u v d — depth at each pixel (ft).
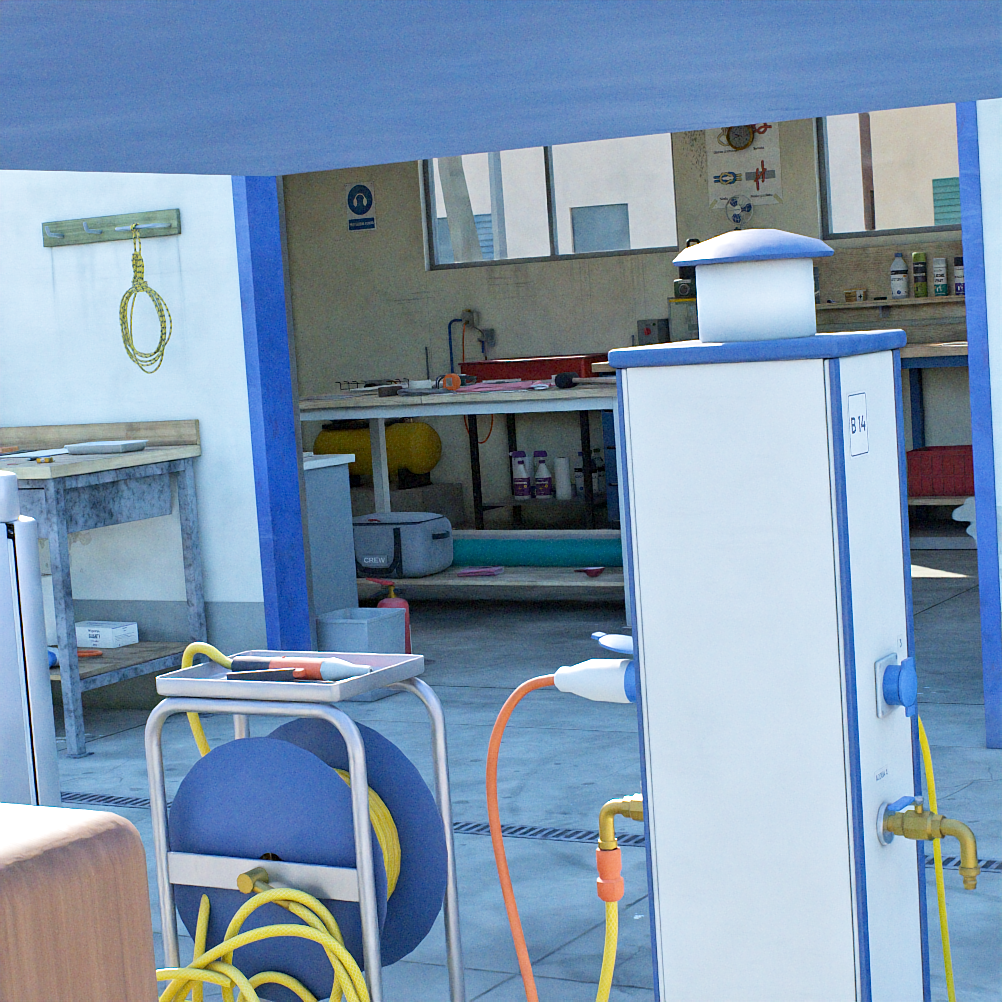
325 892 10.554
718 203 37.499
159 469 21.943
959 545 32.333
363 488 40.754
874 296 36.198
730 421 9.181
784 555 9.126
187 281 22.267
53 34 0.609
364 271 41.315
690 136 37.623
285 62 0.717
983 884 14.400
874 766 9.298
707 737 9.404
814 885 9.227
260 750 10.771
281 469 22.214
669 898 9.587
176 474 22.366
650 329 37.431
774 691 9.219
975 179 18.006
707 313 9.372
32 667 13.804
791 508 9.086
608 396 26.424
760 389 9.095
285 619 22.243
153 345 22.584
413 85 0.819
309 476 23.677
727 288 9.270
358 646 22.681
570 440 39.493
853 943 9.175
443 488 40.037
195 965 10.636
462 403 27.475
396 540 28.496
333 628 22.807
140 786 19.311
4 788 13.720
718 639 9.324
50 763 13.920
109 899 0.865
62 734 22.068
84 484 20.961
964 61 0.864
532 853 16.049
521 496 38.848
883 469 9.430
